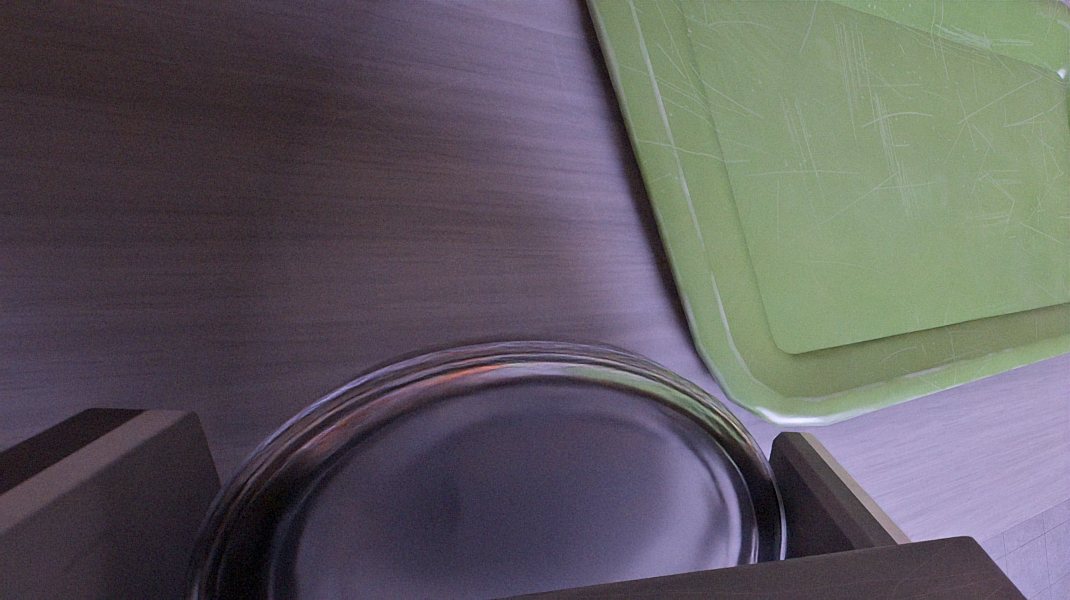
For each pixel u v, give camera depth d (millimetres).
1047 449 295
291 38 106
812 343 187
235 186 103
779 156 173
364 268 115
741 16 162
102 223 94
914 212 213
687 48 150
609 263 146
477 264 128
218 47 101
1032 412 283
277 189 107
